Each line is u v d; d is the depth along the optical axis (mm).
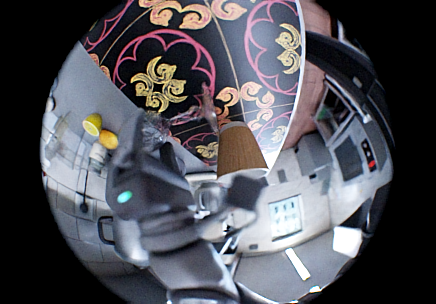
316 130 1710
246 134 184
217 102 164
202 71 112
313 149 1532
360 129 288
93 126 98
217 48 84
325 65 189
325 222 1136
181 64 98
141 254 109
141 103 137
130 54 58
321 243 728
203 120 199
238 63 104
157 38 55
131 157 62
